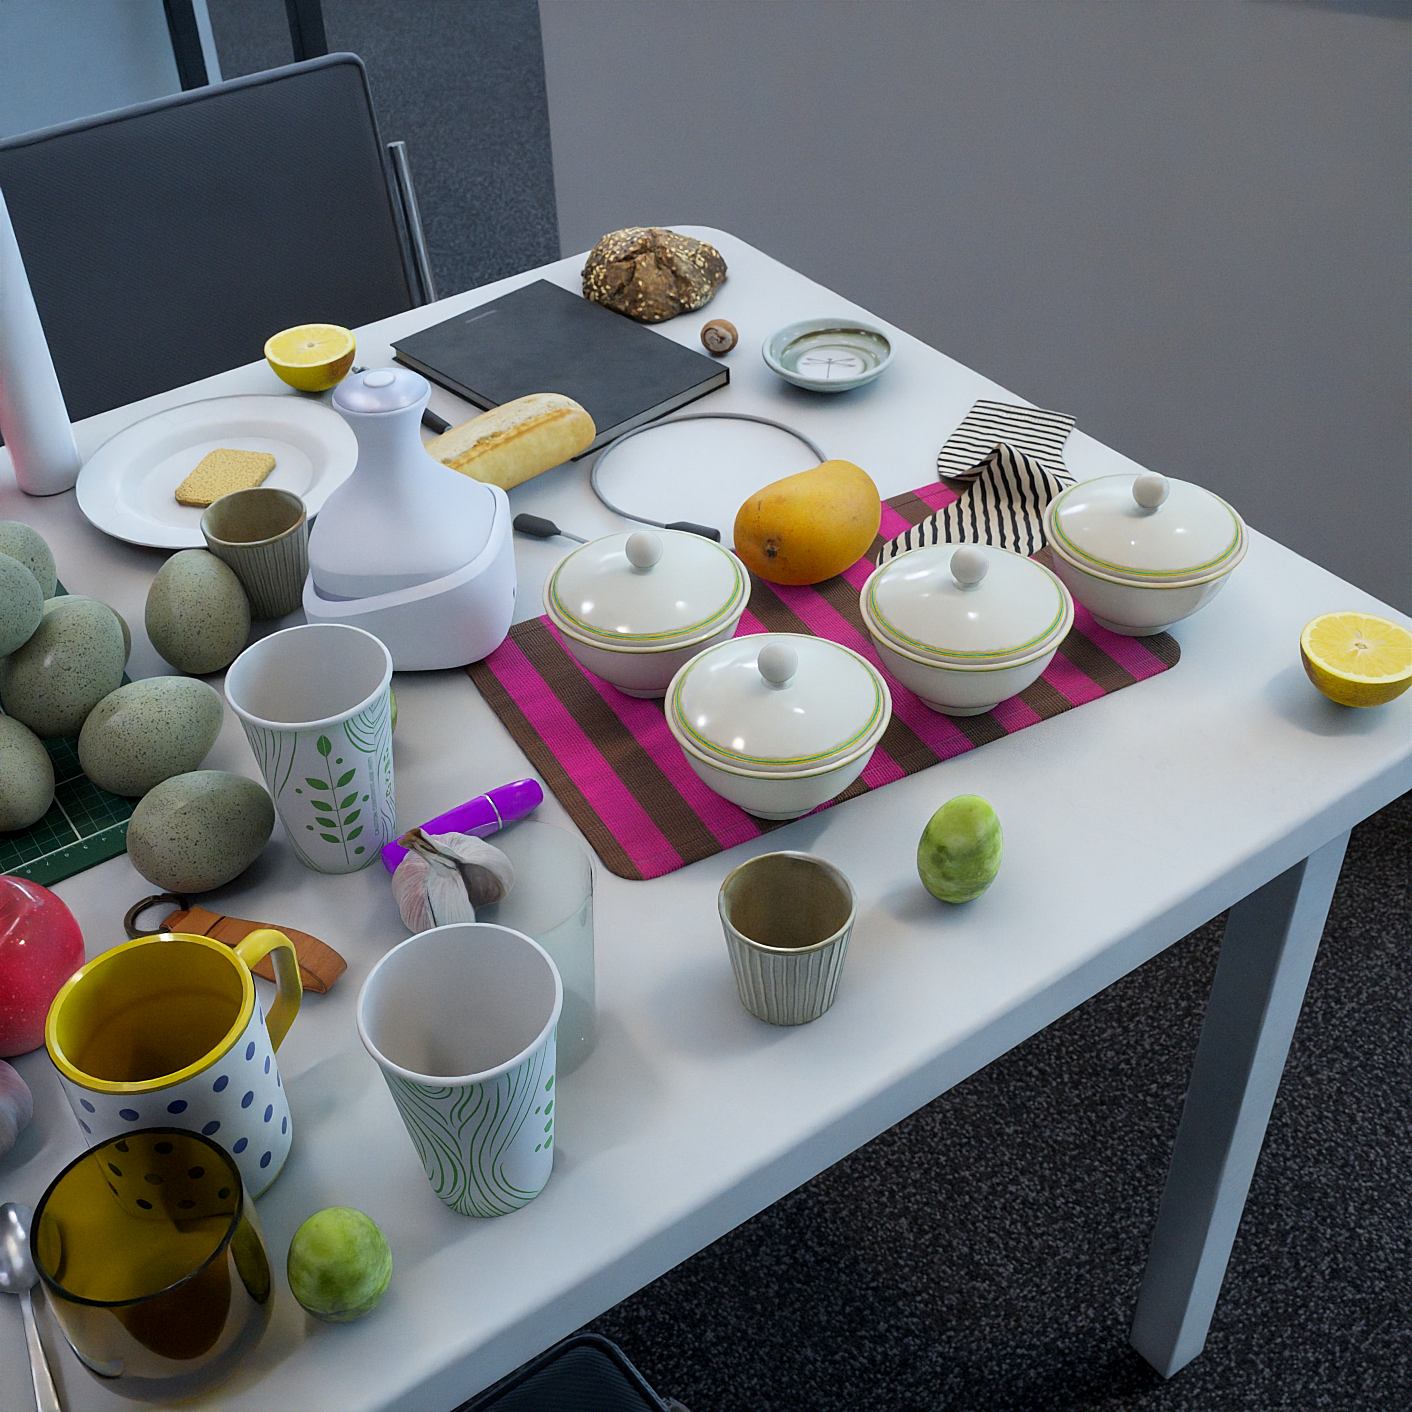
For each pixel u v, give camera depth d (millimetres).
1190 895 867
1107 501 997
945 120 1762
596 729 967
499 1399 980
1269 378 1761
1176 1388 1444
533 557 1101
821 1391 1452
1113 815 906
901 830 902
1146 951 869
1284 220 1661
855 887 871
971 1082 1692
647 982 828
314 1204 738
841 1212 1584
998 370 1902
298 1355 684
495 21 4102
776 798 861
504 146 3517
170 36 3011
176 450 1197
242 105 1562
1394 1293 1505
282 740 819
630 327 1306
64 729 923
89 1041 727
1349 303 1678
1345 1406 1427
